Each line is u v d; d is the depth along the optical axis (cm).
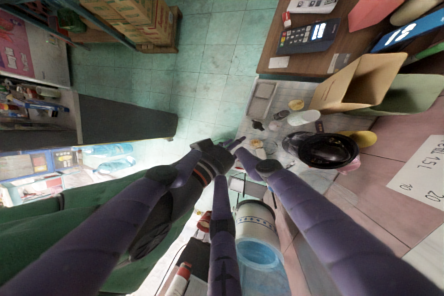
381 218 28.1
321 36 33.1
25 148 50.8
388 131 33.4
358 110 31.9
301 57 39.3
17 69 143.2
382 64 25.5
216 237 5.4
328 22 32.1
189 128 144.4
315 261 40.6
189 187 11.9
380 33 31.6
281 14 38.5
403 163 27.9
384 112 28.1
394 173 28.8
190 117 140.8
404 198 25.7
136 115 92.2
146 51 134.4
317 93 38.0
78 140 65.8
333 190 44.1
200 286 99.6
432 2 25.7
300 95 41.7
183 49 125.3
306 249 46.1
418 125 27.7
